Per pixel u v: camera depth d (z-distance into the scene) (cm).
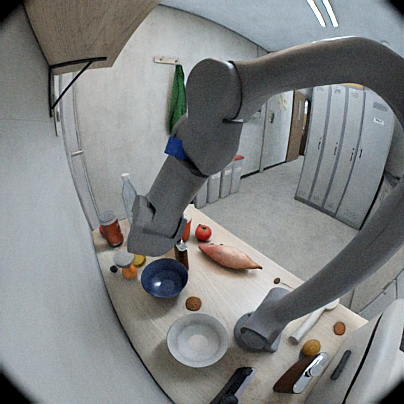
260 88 11.8
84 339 9.6
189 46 132.4
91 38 14.4
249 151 280.0
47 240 13.3
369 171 128.4
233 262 42.6
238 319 31.3
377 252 7.7
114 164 142.6
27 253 7.8
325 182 183.7
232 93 12.3
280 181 290.7
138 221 22.4
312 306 13.7
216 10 101.8
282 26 112.8
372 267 8.1
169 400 13.4
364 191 139.7
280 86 10.8
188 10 101.7
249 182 280.8
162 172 21.2
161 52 119.4
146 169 168.8
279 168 361.4
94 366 7.2
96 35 14.1
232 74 11.5
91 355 8.4
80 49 16.5
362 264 8.9
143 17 13.1
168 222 24.3
